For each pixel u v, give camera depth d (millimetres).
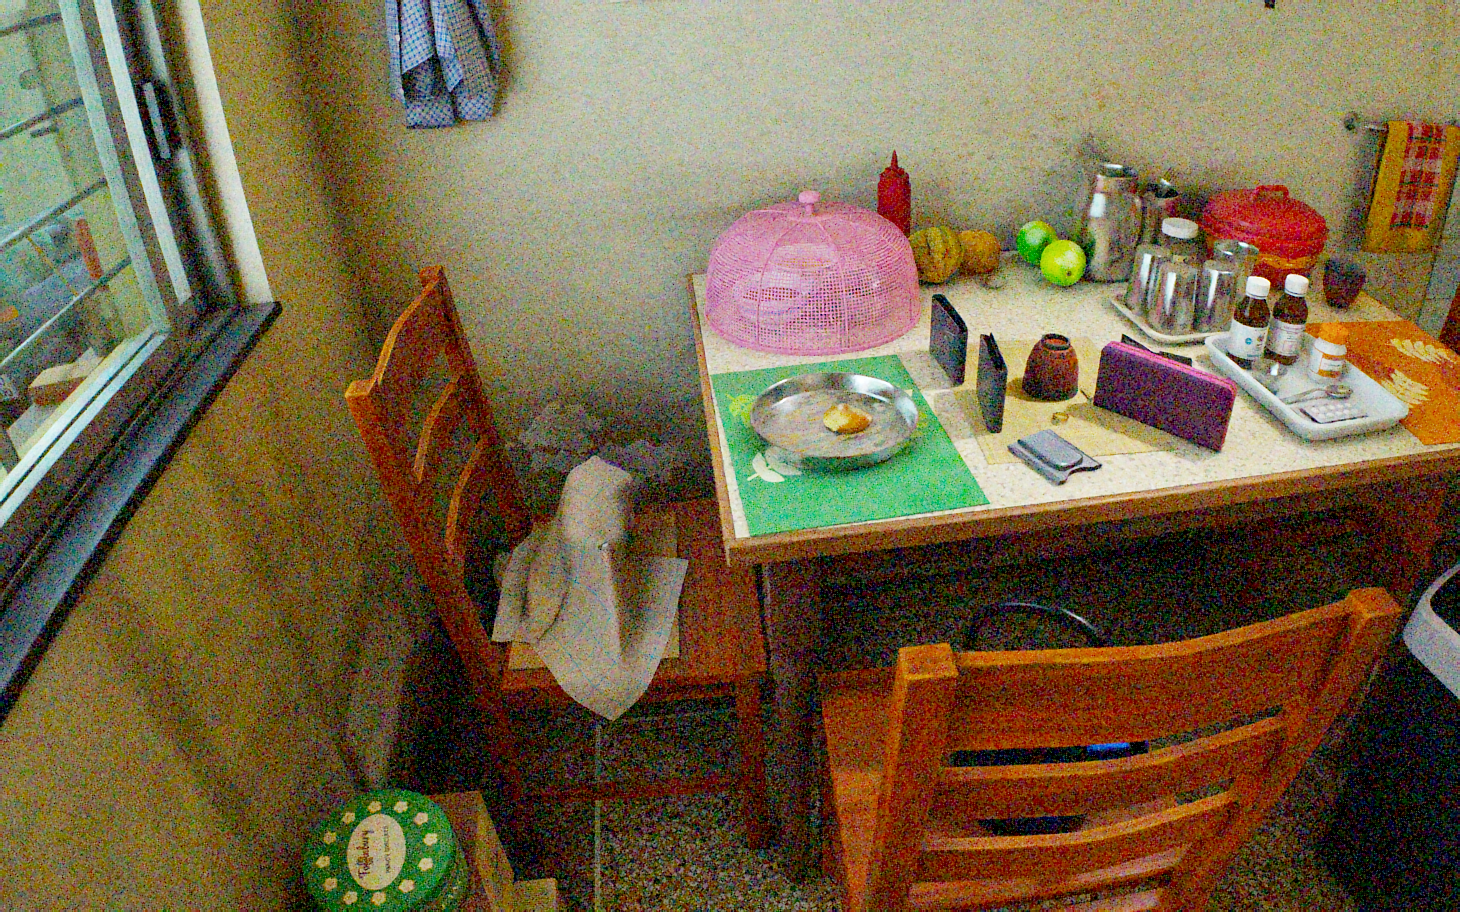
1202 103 1480
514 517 1486
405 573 1666
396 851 996
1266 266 1386
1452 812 995
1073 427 1076
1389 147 1468
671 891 1395
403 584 1646
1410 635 1037
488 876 1123
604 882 1414
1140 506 960
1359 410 1047
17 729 581
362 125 1381
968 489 982
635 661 1217
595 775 1603
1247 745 685
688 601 1328
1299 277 1128
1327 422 1036
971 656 597
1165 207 1448
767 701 1733
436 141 1412
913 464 1029
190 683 861
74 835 624
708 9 1343
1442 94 1481
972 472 1013
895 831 702
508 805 1354
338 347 1421
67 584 666
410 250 1508
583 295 1589
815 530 947
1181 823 758
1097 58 1427
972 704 612
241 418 1054
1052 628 1838
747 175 1499
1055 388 1119
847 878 937
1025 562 2019
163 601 831
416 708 1604
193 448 927
